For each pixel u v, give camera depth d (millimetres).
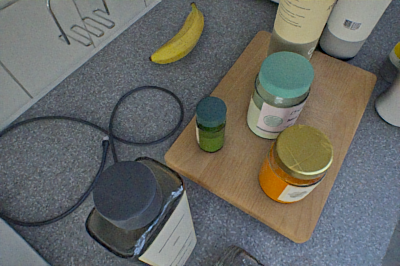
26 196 410
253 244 372
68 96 497
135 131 460
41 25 434
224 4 611
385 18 582
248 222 386
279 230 368
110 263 364
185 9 605
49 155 441
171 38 563
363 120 462
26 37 424
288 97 333
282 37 365
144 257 173
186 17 593
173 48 507
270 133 402
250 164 404
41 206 402
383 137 446
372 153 433
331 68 489
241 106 453
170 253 236
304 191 326
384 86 496
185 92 497
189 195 406
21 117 477
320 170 290
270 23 579
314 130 313
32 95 486
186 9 605
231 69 492
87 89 504
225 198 390
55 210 399
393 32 561
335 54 509
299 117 441
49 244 377
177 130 459
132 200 147
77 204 396
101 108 483
